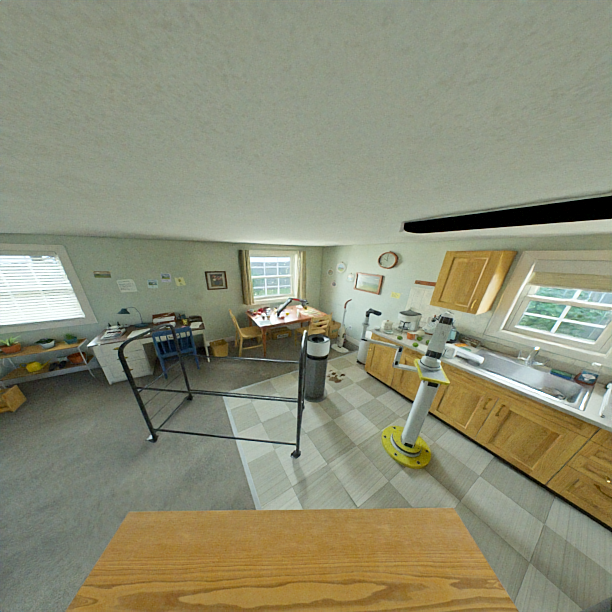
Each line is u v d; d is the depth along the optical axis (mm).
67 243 2116
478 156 316
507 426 1404
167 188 499
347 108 217
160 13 133
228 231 1459
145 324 2630
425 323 2335
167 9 131
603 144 277
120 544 538
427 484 1353
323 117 232
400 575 496
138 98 208
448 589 477
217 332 3330
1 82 190
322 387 2084
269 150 308
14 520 1140
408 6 127
